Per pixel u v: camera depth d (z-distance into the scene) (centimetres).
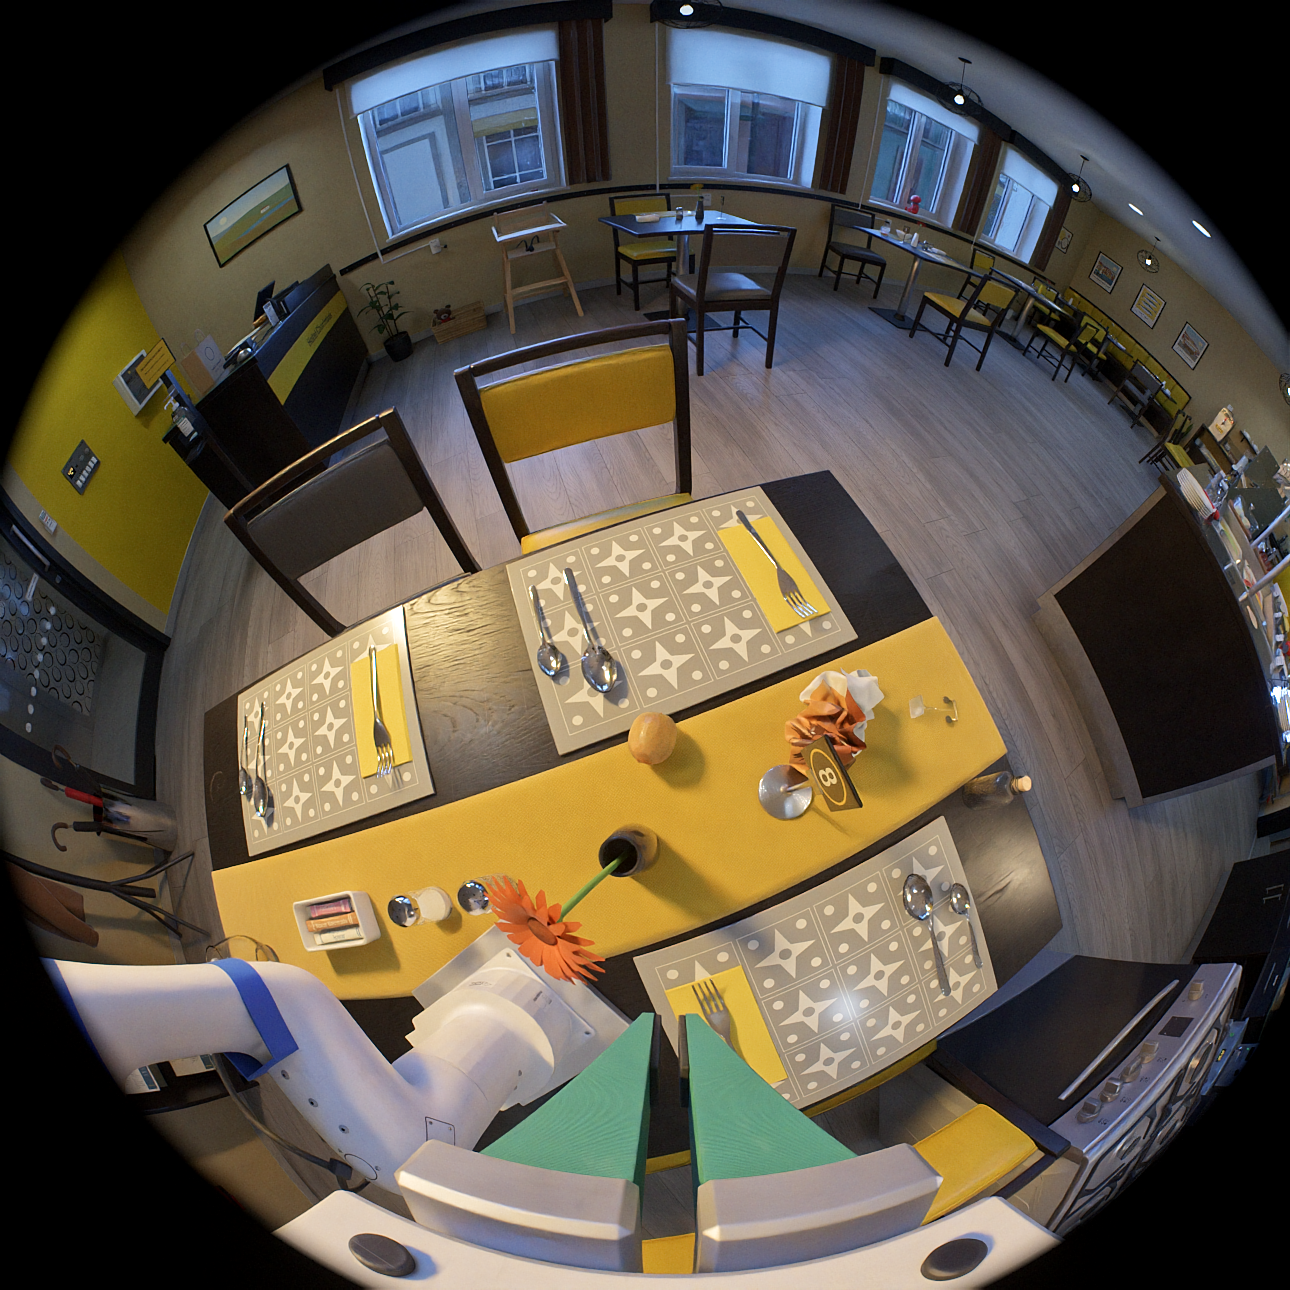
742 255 129.4
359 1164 5.8
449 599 52.4
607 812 42.6
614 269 244.2
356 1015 30.8
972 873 39.0
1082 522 164.9
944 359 224.1
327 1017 12.4
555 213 181.4
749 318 225.4
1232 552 55.7
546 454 166.3
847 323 233.1
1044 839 105.1
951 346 202.9
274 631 134.9
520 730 45.9
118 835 56.3
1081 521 165.1
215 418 90.4
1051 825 106.7
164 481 122.1
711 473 160.8
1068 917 92.2
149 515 111.6
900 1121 58.0
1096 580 98.7
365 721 45.0
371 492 63.9
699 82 85.3
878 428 178.3
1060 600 118.0
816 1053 31.4
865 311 249.0
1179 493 55.0
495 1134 25.9
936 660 49.2
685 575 53.0
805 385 190.5
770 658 48.8
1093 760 114.6
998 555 149.9
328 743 44.0
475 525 151.5
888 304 264.9
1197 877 82.5
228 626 136.6
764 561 53.6
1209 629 55.0
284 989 11.3
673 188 183.0
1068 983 55.0
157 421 100.0
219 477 114.4
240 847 37.5
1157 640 77.8
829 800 31.9
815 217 222.3
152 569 118.7
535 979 33.4
